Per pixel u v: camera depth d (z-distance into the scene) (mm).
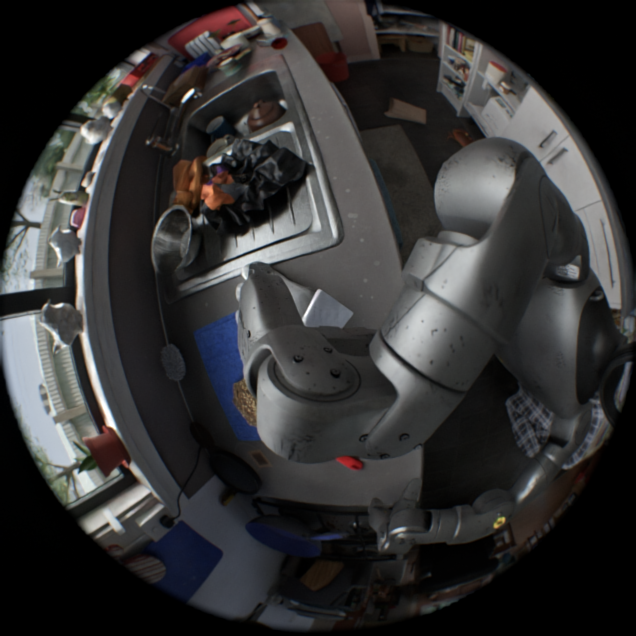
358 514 439
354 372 108
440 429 1207
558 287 130
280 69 336
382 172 1144
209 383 485
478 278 60
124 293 400
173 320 501
